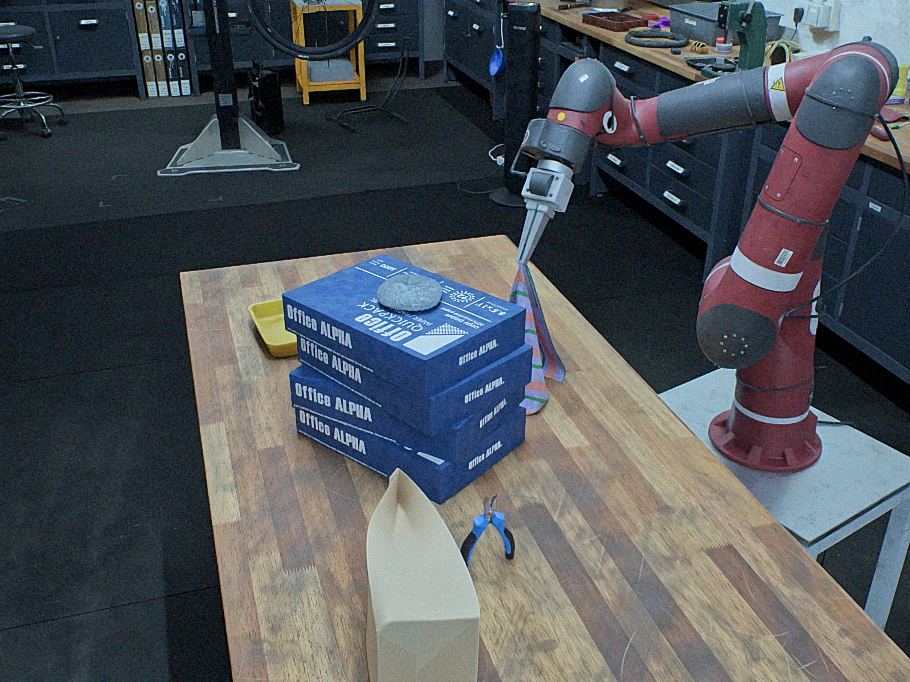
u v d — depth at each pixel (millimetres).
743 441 1767
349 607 1178
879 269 2996
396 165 5448
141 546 2543
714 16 4621
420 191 5053
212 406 1591
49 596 2376
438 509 1349
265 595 1196
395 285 1383
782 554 1265
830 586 1211
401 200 4929
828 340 3580
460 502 1363
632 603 1184
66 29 6442
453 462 1341
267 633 1140
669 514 1339
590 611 1172
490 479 1412
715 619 1160
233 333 1823
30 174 5299
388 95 6319
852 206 3075
